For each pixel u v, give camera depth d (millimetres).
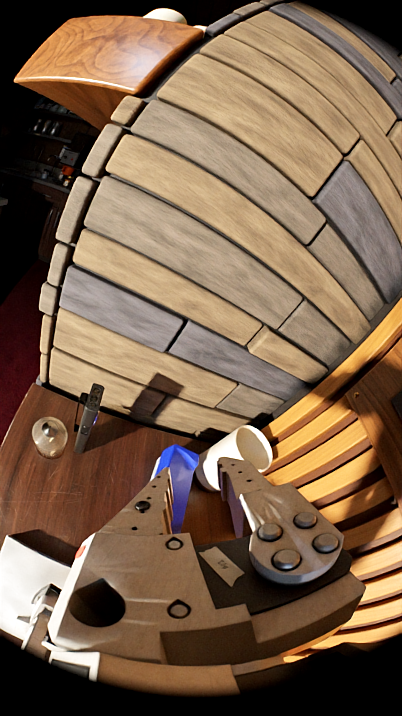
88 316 232
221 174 153
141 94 98
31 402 254
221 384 322
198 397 338
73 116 1124
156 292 228
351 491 183
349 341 292
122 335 260
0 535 94
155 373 299
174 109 109
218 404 363
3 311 1196
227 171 151
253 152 139
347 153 131
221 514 291
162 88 92
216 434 412
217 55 65
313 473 248
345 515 162
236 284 224
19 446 198
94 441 280
